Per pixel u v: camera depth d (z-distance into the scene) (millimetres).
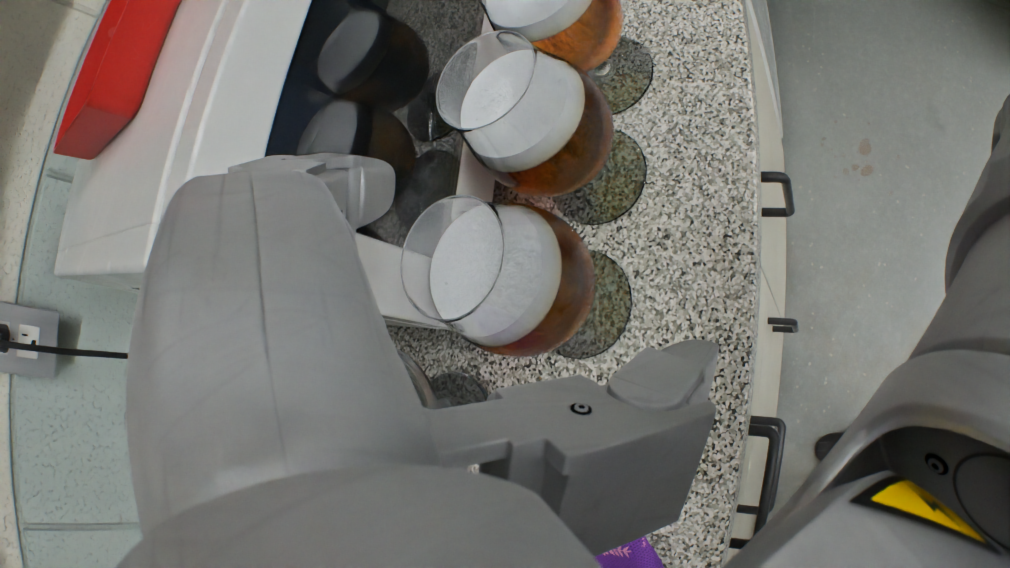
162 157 238
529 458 80
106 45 344
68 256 354
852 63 1084
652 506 93
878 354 1000
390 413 57
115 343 512
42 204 415
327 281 66
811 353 1086
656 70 394
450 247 305
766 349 664
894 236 1007
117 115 276
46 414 425
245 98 239
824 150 1116
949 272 71
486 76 313
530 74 295
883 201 1028
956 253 67
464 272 296
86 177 359
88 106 253
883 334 1000
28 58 359
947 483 58
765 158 635
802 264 1122
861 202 1058
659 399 95
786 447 1083
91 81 338
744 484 571
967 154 906
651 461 87
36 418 412
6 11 310
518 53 303
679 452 91
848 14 1090
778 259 828
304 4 260
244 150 243
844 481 69
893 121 1021
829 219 1098
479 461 77
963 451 51
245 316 57
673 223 373
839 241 1080
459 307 296
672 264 370
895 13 1013
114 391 510
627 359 377
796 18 1172
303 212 77
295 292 62
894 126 1019
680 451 91
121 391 518
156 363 50
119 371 517
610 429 84
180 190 80
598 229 403
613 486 84
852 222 1067
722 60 366
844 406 1027
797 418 1081
